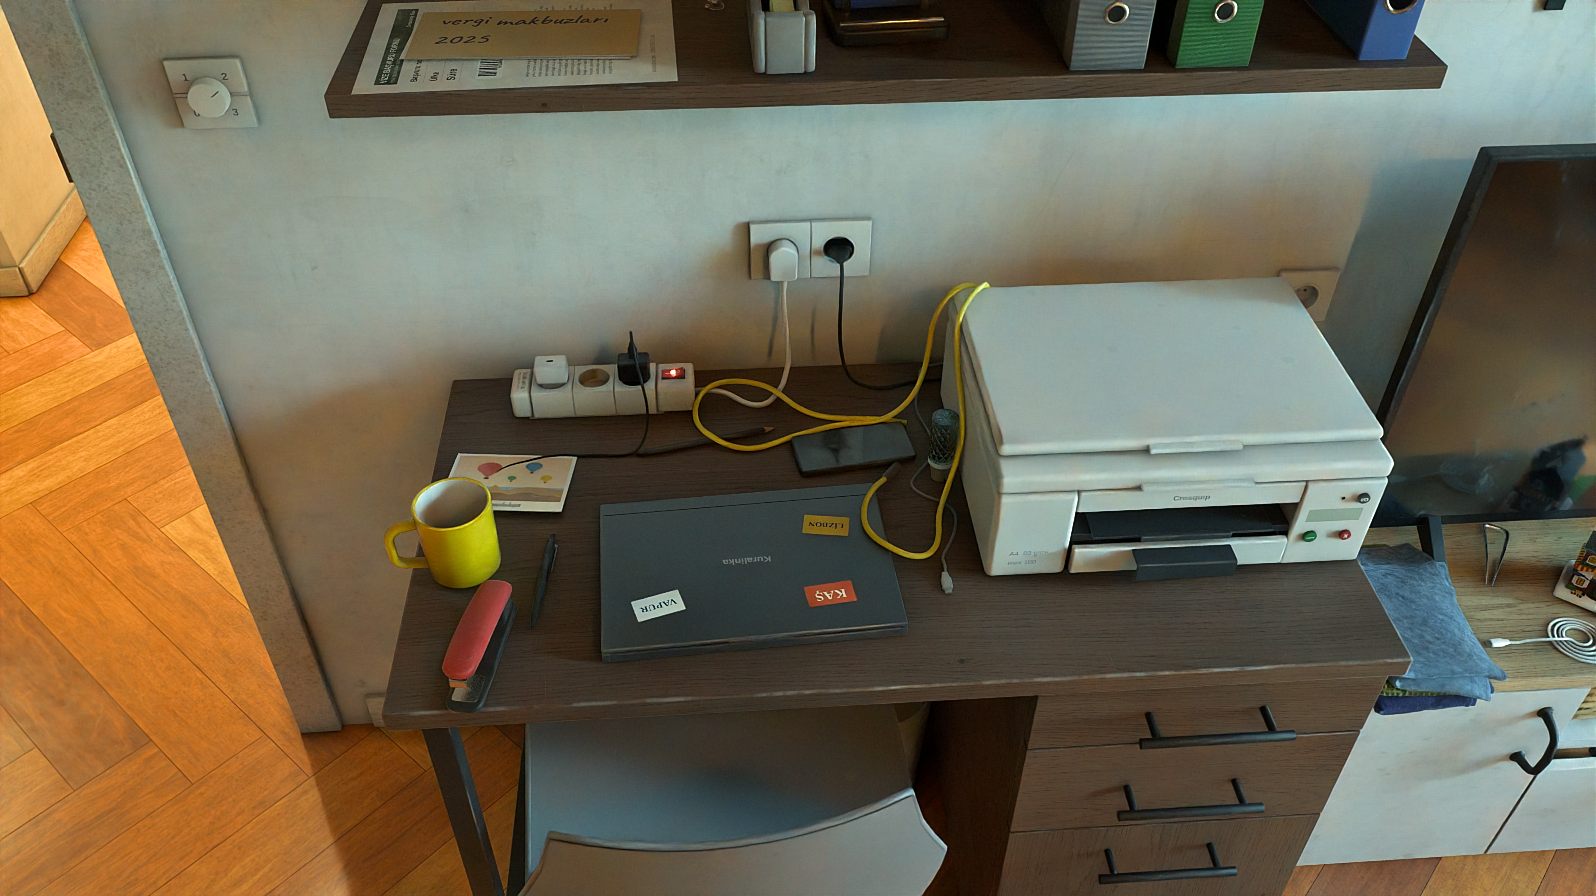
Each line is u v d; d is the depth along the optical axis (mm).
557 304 1657
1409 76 1231
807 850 1157
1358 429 1361
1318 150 1589
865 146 1540
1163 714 1394
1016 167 1574
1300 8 1330
